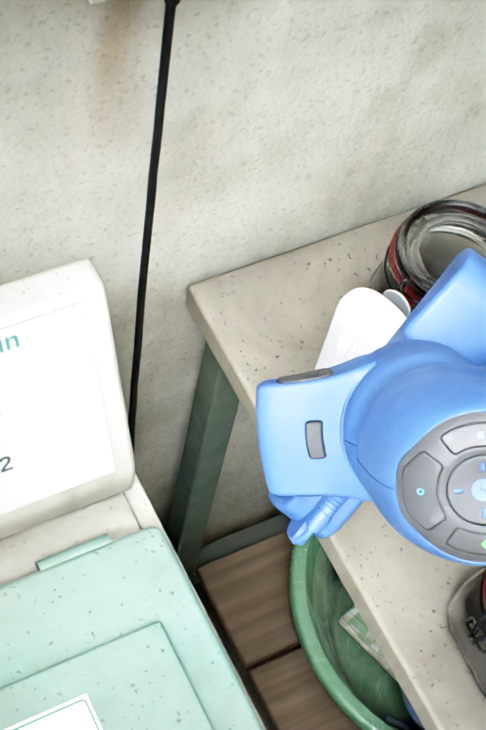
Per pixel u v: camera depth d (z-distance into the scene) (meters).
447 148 1.137
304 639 1.383
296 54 0.932
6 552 0.922
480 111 1.111
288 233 1.133
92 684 0.860
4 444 0.866
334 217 1.146
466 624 0.905
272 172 1.043
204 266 1.114
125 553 0.912
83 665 0.866
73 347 0.853
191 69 0.893
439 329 0.800
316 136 1.029
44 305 0.830
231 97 0.939
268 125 0.988
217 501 1.580
